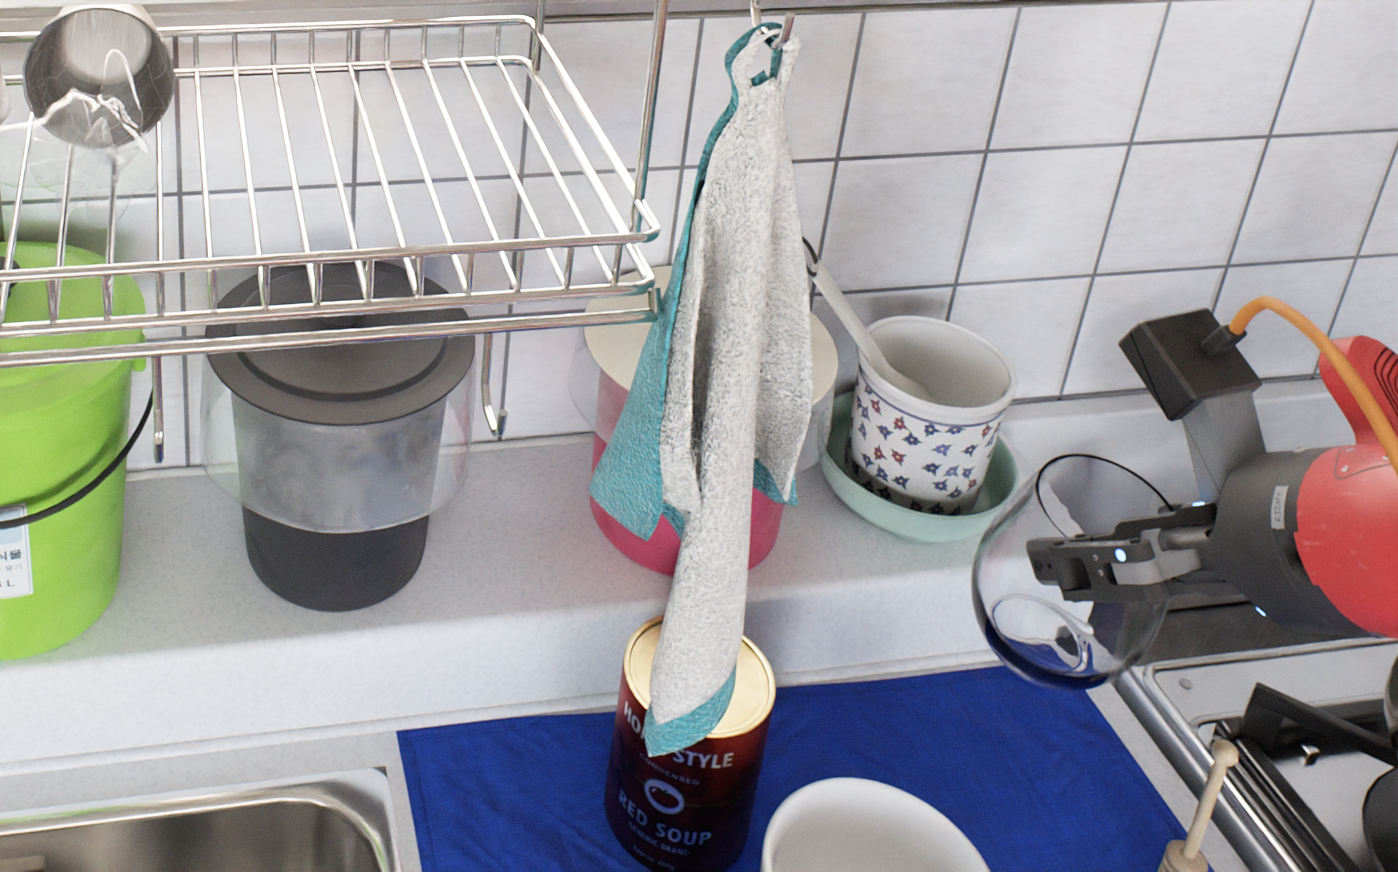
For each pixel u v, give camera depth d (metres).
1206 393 0.640
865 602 0.874
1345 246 1.025
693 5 0.861
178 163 0.843
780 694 0.876
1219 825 0.815
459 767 0.822
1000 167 0.944
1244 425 0.643
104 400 0.745
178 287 0.878
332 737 0.838
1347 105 0.971
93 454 0.753
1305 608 0.580
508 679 0.850
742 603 0.632
